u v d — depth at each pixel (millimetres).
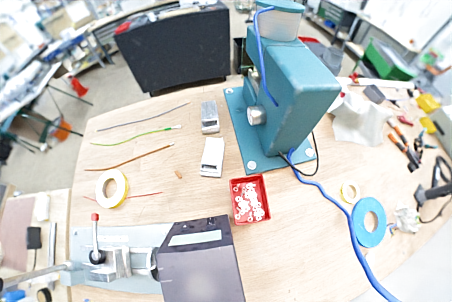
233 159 385
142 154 397
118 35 954
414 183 306
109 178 361
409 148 342
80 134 1554
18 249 254
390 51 1141
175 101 484
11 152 1643
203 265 178
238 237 305
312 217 311
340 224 295
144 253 267
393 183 318
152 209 338
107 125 464
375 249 249
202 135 420
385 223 262
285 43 222
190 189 357
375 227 270
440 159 321
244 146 384
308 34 2574
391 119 426
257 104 341
